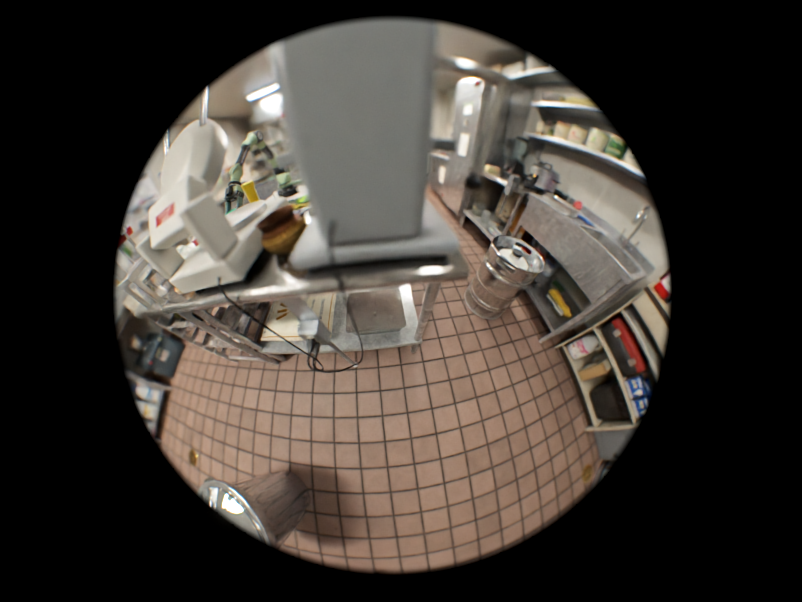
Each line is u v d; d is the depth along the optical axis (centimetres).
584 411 59.9
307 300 86.7
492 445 64.4
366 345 82.3
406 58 7.0
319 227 24.4
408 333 86.3
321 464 60.9
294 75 6.7
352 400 86.8
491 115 15.3
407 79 9.1
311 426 75.0
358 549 26.8
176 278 22.9
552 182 86.5
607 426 36.6
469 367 97.4
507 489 44.5
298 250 28.5
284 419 75.5
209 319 46.0
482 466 57.4
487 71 9.0
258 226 31.0
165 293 30.6
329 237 23.2
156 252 17.0
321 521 37.2
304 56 5.3
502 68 63.5
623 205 42.9
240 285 31.4
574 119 47.3
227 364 93.8
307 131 12.5
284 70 5.9
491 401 81.6
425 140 15.4
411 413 81.7
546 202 79.9
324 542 27.5
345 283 31.7
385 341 83.7
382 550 27.1
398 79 9.0
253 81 70.6
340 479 56.2
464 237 197.3
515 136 112.4
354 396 88.4
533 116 83.9
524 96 71.3
